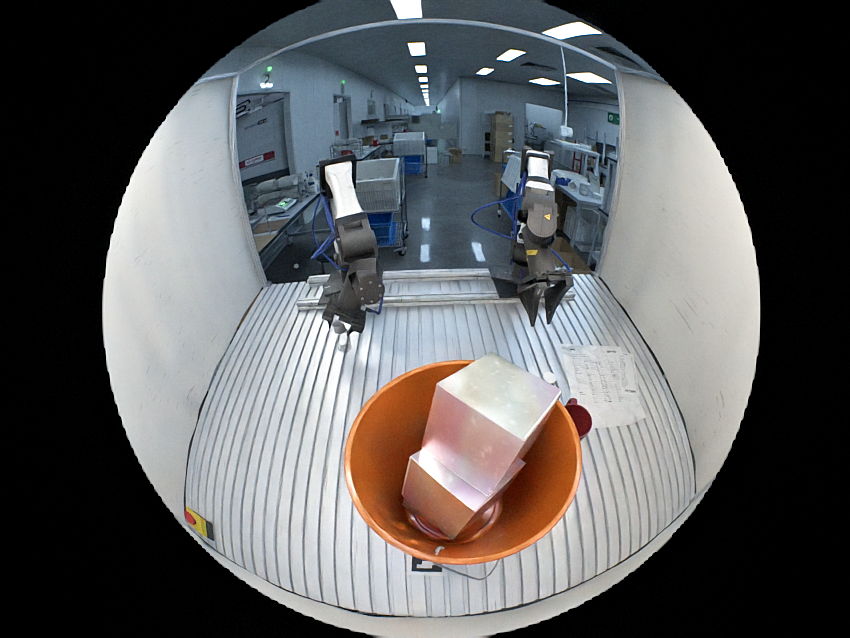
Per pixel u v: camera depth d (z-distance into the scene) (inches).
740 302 10.76
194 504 12.13
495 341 30.80
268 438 21.00
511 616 6.49
